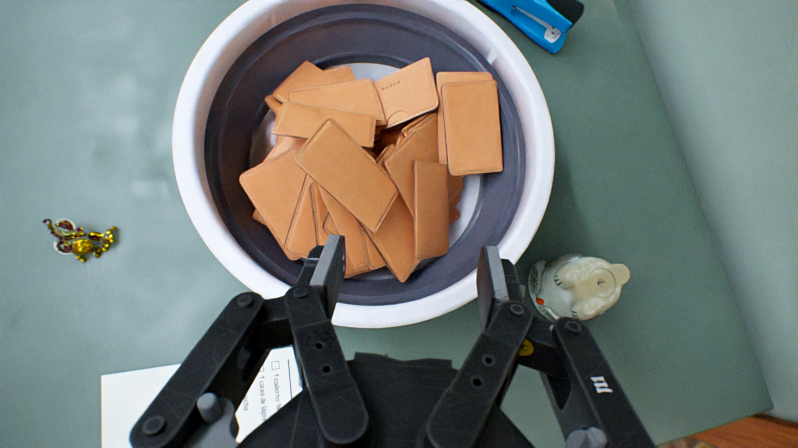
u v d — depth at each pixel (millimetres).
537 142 394
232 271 334
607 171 524
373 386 120
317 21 427
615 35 568
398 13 438
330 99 434
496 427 111
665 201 526
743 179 495
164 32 487
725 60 488
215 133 390
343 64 481
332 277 166
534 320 151
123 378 408
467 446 98
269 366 427
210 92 379
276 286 335
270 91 445
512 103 430
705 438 612
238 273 333
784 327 482
